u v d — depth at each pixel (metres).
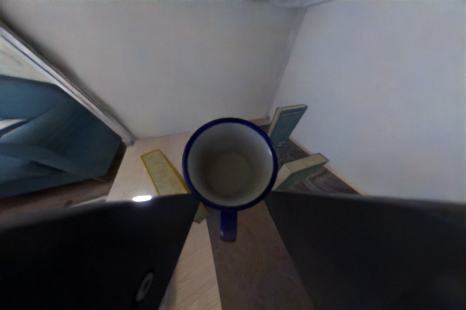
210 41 0.466
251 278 0.292
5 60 1.003
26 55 0.355
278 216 0.076
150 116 0.574
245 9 0.449
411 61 0.339
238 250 0.325
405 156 0.380
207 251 0.321
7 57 0.996
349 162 0.500
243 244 0.335
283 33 0.555
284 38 0.572
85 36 0.369
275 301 0.273
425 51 0.324
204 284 0.282
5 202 1.082
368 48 0.390
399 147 0.384
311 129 0.607
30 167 0.850
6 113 1.060
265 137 0.098
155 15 0.381
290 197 0.060
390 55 0.361
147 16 0.378
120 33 0.382
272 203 0.086
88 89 0.441
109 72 0.427
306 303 0.276
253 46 0.538
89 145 1.062
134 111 0.535
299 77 0.597
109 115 0.509
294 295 0.281
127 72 0.440
